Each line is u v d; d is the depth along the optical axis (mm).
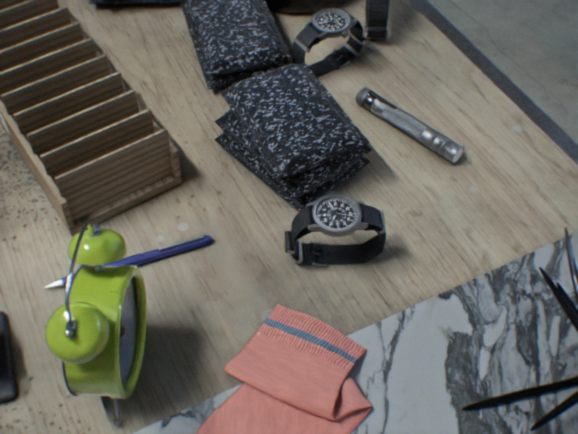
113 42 837
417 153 731
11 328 612
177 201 693
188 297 630
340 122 671
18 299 629
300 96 691
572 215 683
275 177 670
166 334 608
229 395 570
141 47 832
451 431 552
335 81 796
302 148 651
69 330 465
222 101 778
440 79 798
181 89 789
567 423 556
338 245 661
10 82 714
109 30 850
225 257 655
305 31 764
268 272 645
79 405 570
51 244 664
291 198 682
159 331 610
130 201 681
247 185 707
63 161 653
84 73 718
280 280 640
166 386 580
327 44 834
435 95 782
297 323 601
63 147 643
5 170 716
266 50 765
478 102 776
